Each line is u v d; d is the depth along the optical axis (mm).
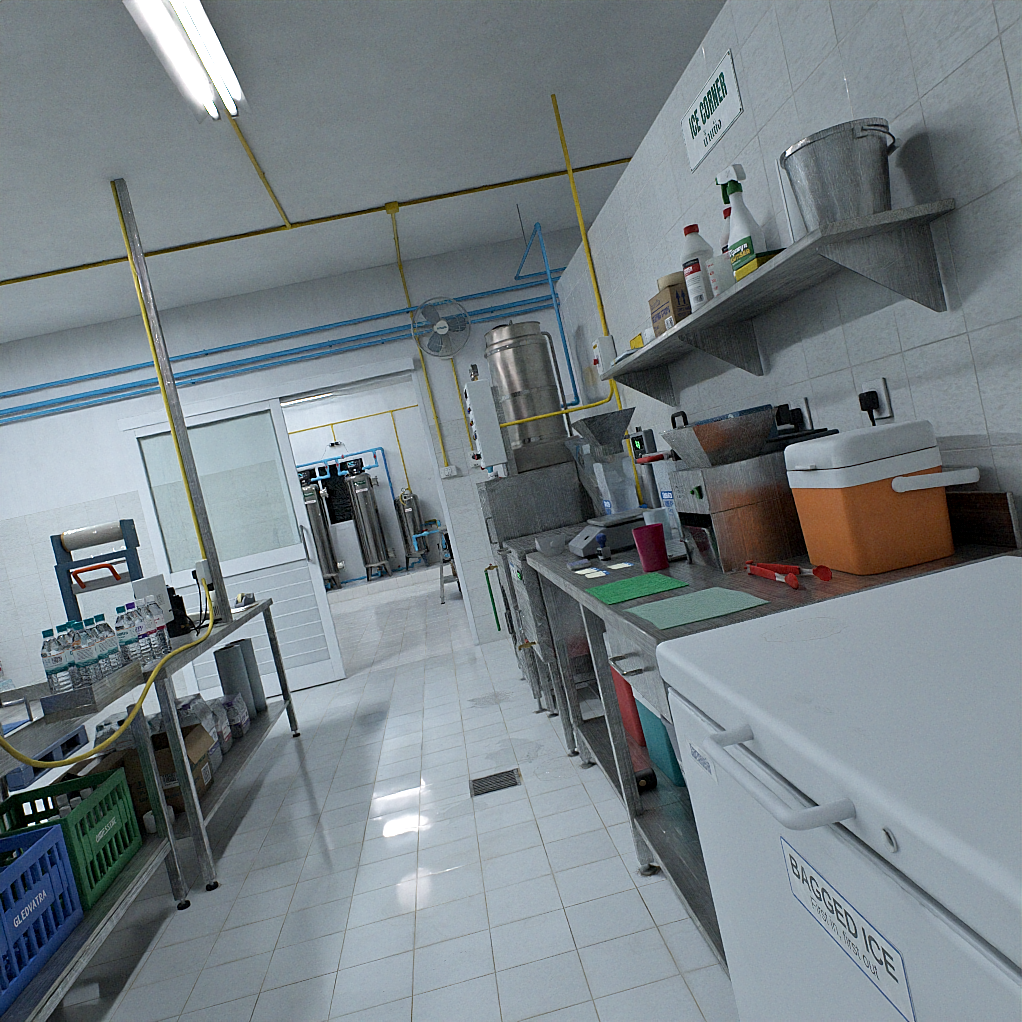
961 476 1471
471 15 3097
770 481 1844
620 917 2167
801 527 1715
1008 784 616
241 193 4230
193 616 4046
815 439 1688
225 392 5994
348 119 3696
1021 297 1337
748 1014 1249
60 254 4486
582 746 3261
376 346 6090
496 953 2133
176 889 2813
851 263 1496
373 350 6089
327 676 6050
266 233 4882
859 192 1460
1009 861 521
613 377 3161
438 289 6125
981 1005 567
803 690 922
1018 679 812
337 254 5583
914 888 640
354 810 3379
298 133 3720
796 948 943
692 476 1898
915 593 1232
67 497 5904
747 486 1839
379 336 6091
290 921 2558
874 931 715
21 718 2472
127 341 5922
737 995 1293
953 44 1356
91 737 5951
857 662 976
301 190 4367
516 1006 1902
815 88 1777
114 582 3396
